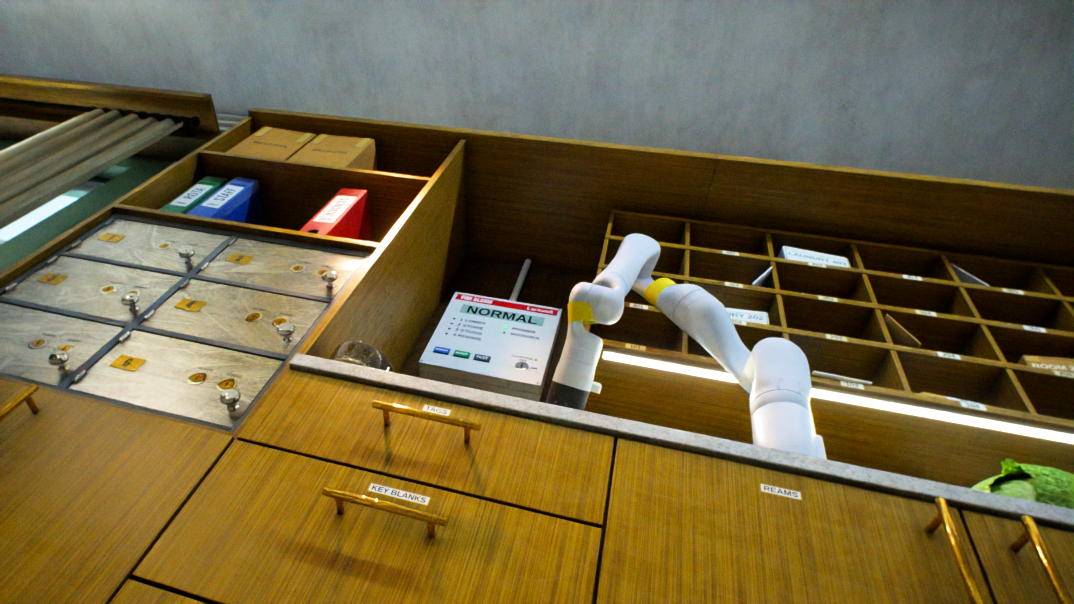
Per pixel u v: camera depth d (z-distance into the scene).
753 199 1.763
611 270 1.274
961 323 1.428
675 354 1.341
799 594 0.738
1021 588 0.742
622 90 2.541
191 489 0.866
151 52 3.070
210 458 0.909
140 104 2.837
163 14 2.928
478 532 0.808
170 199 1.771
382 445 0.925
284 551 0.789
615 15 2.383
